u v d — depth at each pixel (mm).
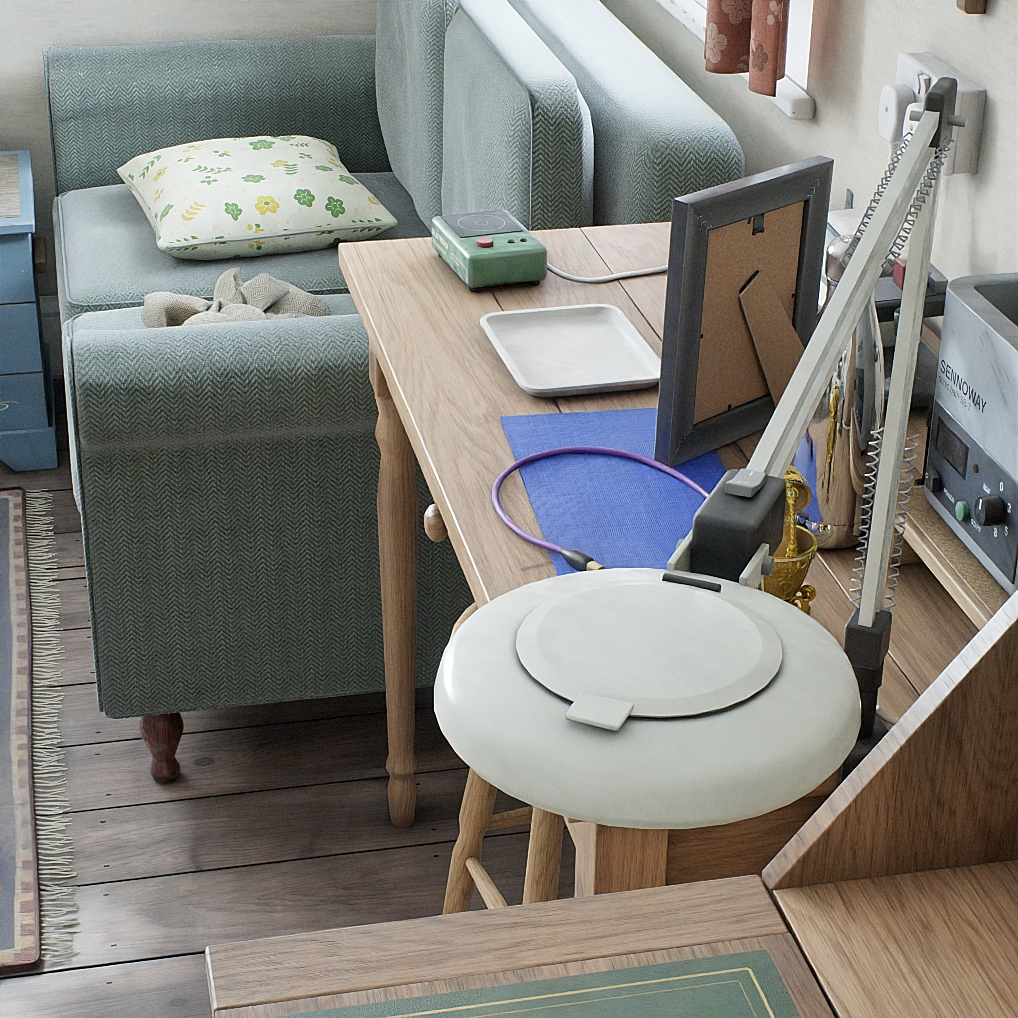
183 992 2393
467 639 954
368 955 1272
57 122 3568
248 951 1275
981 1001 1239
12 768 2776
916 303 1360
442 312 2196
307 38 3673
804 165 1856
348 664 2690
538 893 2159
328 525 2595
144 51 3606
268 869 2597
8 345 3485
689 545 1032
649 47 3185
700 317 1817
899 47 2248
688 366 1833
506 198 2656
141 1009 2366
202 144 3407
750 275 1853
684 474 1855
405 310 2200
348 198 3282
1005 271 2041
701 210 1769
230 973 1257
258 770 2789
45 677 2985
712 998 1238
